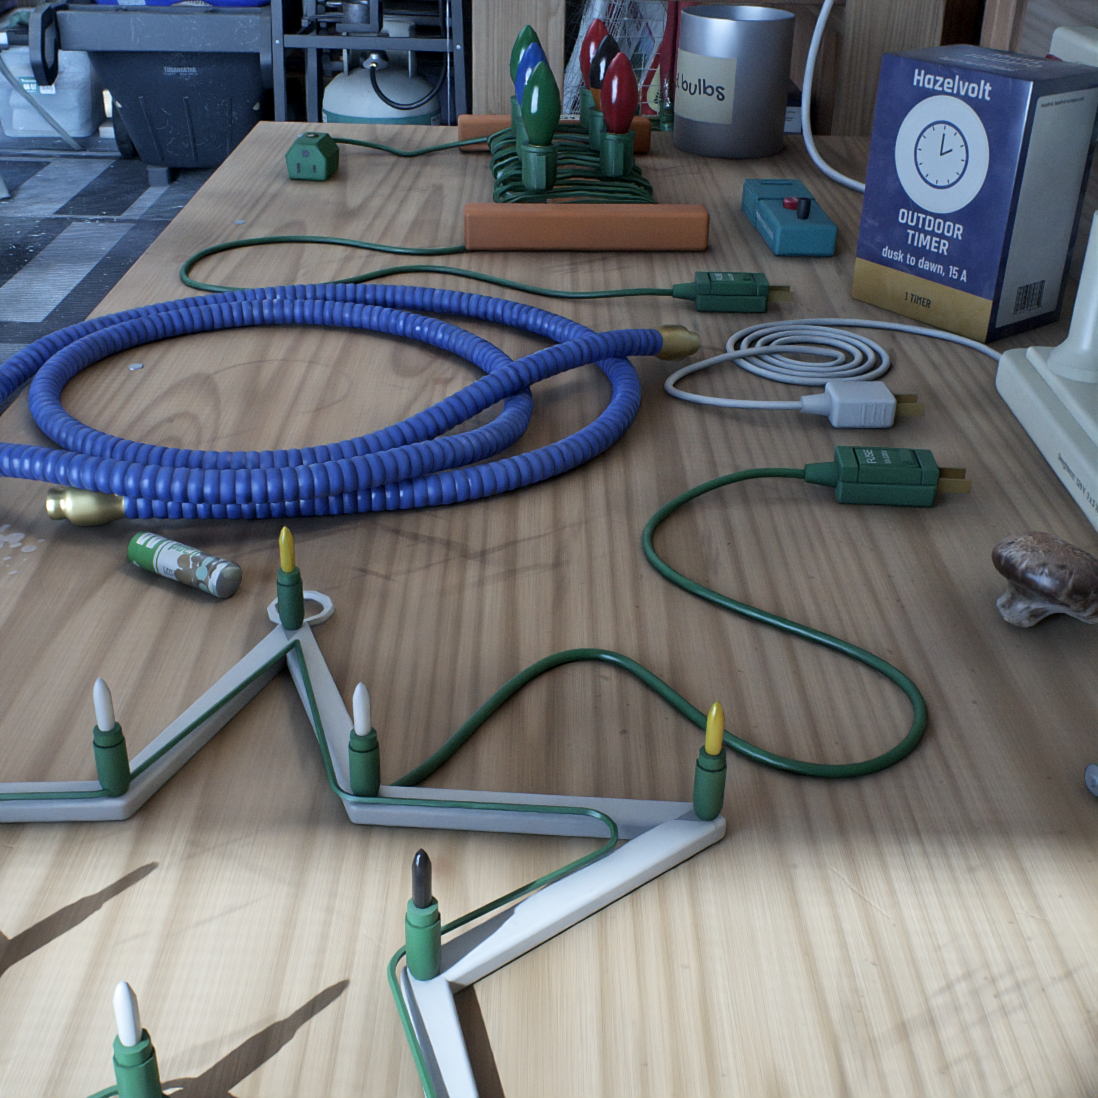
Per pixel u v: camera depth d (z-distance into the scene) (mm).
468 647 518
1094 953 388
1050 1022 365
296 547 582
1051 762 465
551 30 1327
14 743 459
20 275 3419
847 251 986
